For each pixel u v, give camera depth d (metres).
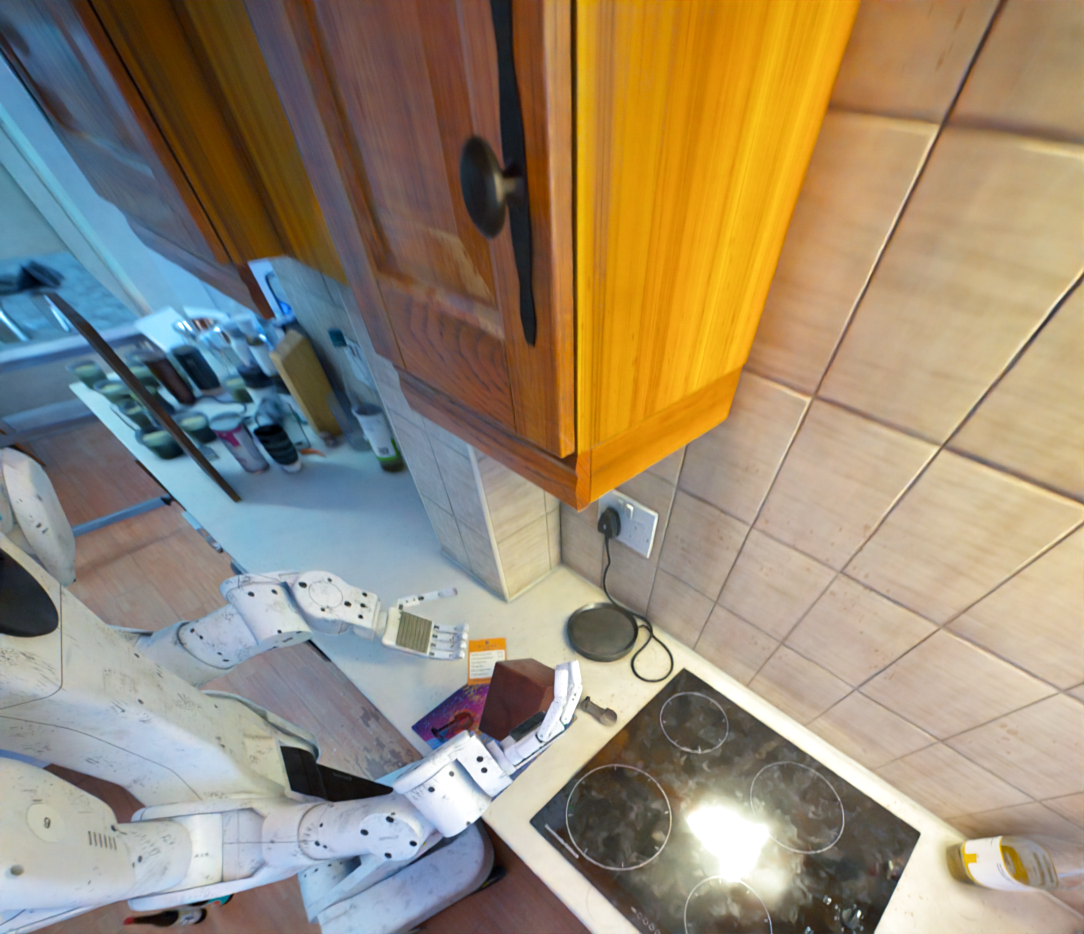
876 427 0.375
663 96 0.197
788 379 0.396
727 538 0.570
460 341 0.295
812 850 0.620
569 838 0.614
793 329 0.368
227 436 0.964
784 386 0.404
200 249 0.491
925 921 0.582
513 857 1.461
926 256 0.291
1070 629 0.378
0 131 1.935
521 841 0.614
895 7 0.238
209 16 0.351
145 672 0.388
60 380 2.563
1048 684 0.422
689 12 0.183
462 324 0.282
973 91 0.239
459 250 0.247
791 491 0.466
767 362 0.399
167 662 0.516
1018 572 0.376
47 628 0.294
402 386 0.415
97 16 0.354
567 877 0.592
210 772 0.446
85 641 0.334
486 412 0.329
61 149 1.570
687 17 0.184
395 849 0.424
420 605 0.845
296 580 0.527
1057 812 0.509
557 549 0.873
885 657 0.527
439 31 0.180
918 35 0.239
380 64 0.204
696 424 0.417
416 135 0.216
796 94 0.253
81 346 1.597
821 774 0.684
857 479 0.413
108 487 2.415
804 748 0.715
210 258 0.489
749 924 0.565
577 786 0.656
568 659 0.791
